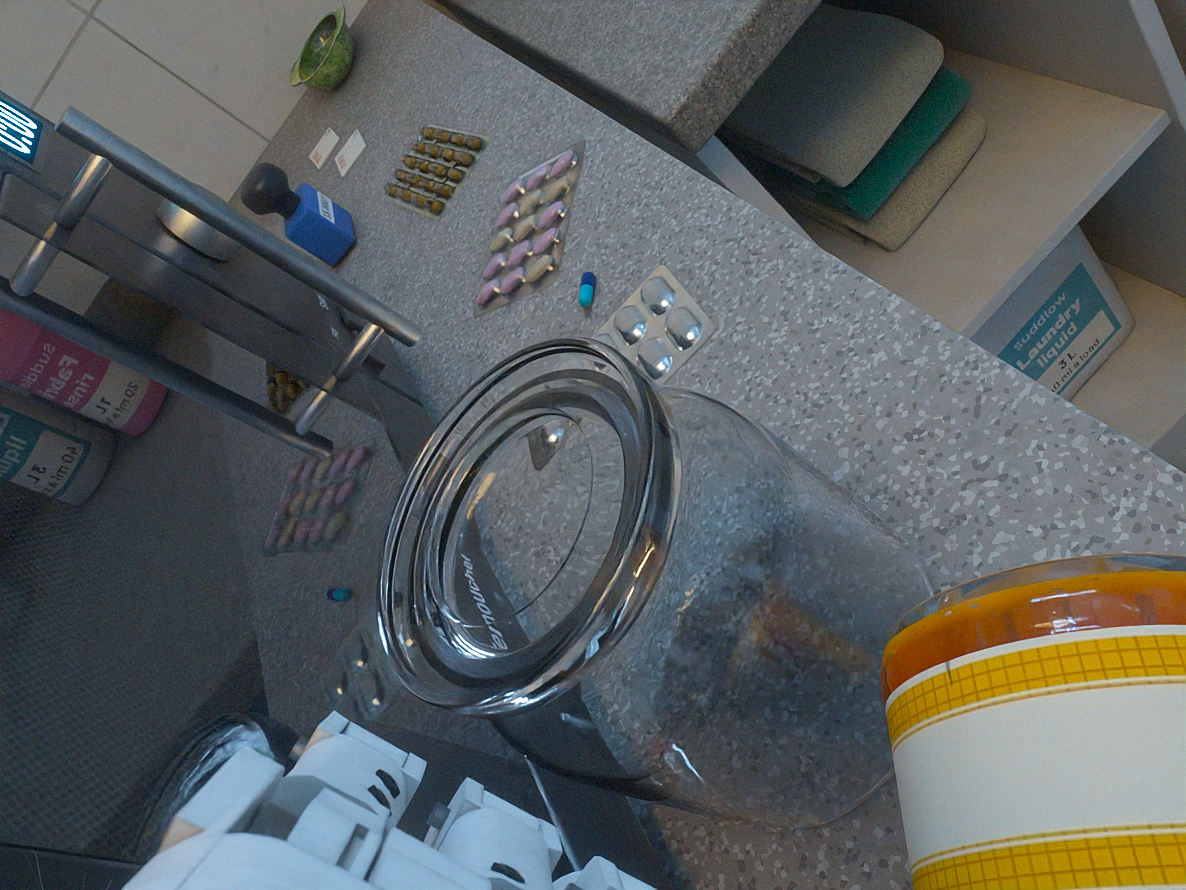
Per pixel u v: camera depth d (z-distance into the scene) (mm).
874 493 322
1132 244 1053
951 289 837
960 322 816
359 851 74
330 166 888
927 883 188
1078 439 280
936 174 870
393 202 739
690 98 549
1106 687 172
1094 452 275
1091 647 176
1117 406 1075
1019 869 168
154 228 458
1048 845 165
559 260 528
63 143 467
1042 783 170
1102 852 160
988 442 300
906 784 202
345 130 902
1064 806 166
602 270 495
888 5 984
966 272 834
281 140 1049
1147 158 858
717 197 452
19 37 950
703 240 446
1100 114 806
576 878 130
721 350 405
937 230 876
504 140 645
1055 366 1059
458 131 707
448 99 749
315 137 962
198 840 63
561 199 556
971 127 859
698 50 558
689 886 308
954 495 301
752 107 909
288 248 424
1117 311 1054
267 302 487
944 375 322
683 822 320
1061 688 175
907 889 261
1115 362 1098
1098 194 787
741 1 547
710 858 307
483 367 538
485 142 664
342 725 117
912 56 797
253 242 414
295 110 1061
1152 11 692
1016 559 278
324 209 749
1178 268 1017
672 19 595
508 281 547
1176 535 251
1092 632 178
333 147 900
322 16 1045
